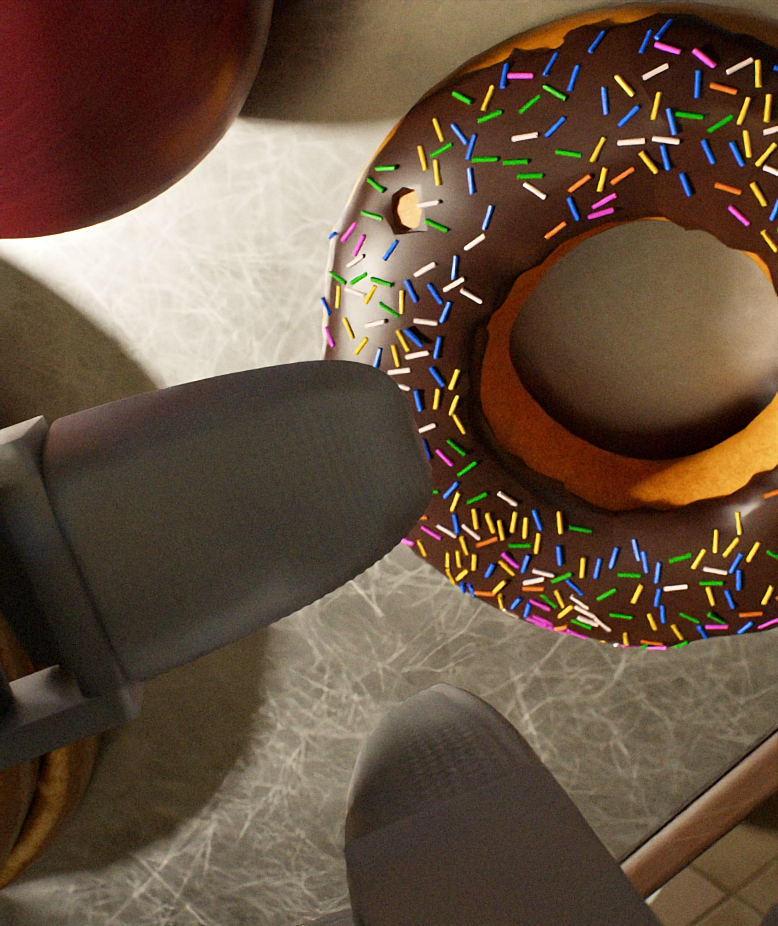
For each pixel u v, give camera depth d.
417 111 0.172
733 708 0.233
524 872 0.067
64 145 0.146
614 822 0.252
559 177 0.165
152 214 0.218
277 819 0.275
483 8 0.189
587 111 0.162
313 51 0.198
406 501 0.108
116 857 0.293
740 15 0.163
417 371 0.183
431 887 0.068
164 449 0.100
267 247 0.215
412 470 0.108
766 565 0.187
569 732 0.245
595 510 0.193
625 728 0.241
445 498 0.191
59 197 0.155
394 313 0.180
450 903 0.066
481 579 0.200
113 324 0.229
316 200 0.209
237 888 0.288
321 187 0.208
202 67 0.151
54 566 0.099
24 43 0.135
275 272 0.217
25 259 0.228
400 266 0.177
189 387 0.108
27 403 0.242
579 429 0.216
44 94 0.139
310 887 0.282
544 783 0.075
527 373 0.214
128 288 0.225
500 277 0.175
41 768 0.259
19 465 0.098
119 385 0.235
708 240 0.196
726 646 0.228
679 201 0.165
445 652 0.244
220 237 0.217
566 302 0.207
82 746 0.259
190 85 0.151
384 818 0.082
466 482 0.190
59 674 0.111
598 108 0.161
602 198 0.166
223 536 0.100
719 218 0.164
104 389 0.236
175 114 0.153
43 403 0.241
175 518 0.099
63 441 0.102
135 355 0.231
